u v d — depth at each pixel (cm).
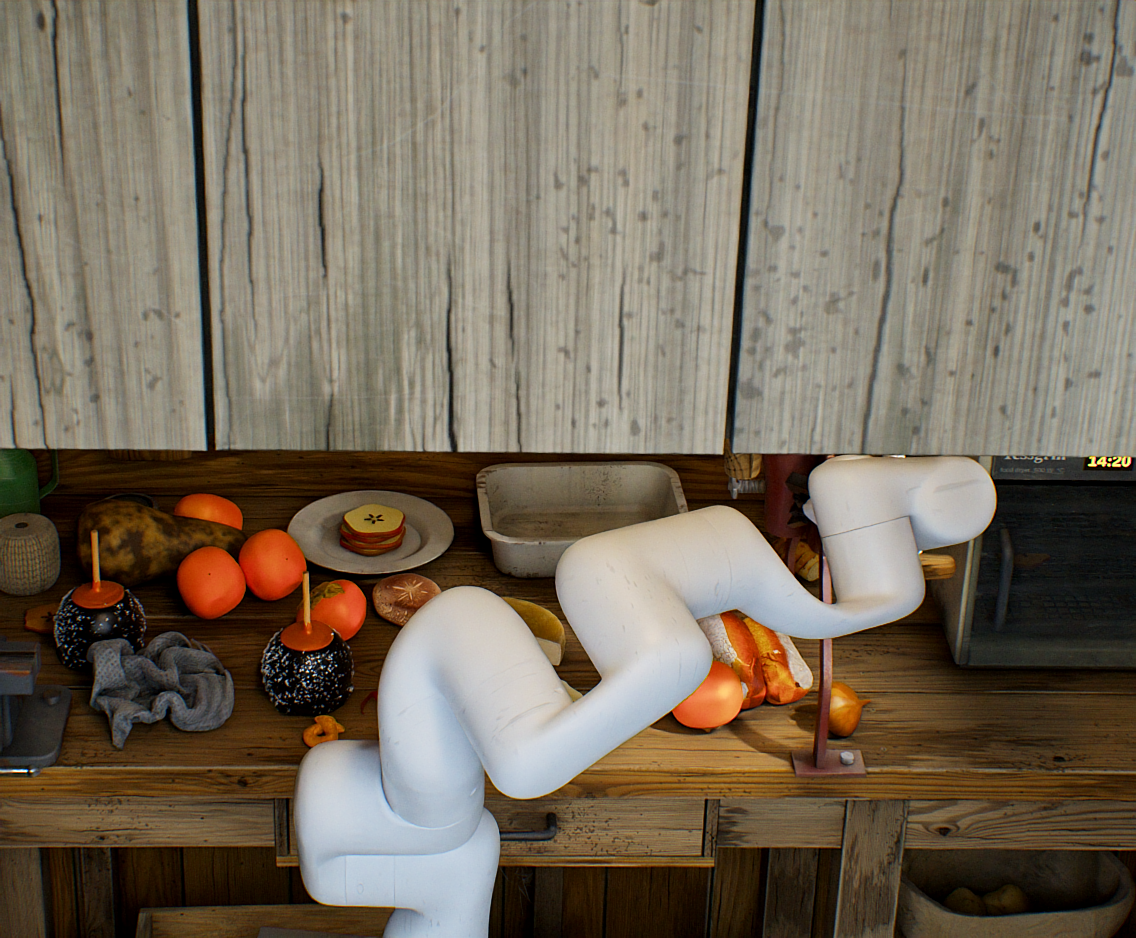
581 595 183.9
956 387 67.0
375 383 66.3
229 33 61.6
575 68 62.3
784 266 65.1
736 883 322.1
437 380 66.3
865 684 252.2
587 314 65.5
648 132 63.2
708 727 243.4
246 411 66.5
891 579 197.4
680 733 243.2
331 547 273.2
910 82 62.9
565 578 185.5
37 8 61.1
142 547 260.0
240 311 65.1
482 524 268.1
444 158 63.3
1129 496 269.0
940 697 250.5
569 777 184.6
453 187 63.7
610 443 67.4
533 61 62.2
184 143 62.8
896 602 196.9
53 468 279.4
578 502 282.6
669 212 64.2
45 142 62.7
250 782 236.9
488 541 276.4
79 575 267.4
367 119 62.7
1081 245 65.2
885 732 244.5
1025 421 67.6
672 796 239.4
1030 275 65.5
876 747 242.1
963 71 62.8
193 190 63.5
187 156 63.0
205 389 66.6
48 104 62.2
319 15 61.4
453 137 63.1
